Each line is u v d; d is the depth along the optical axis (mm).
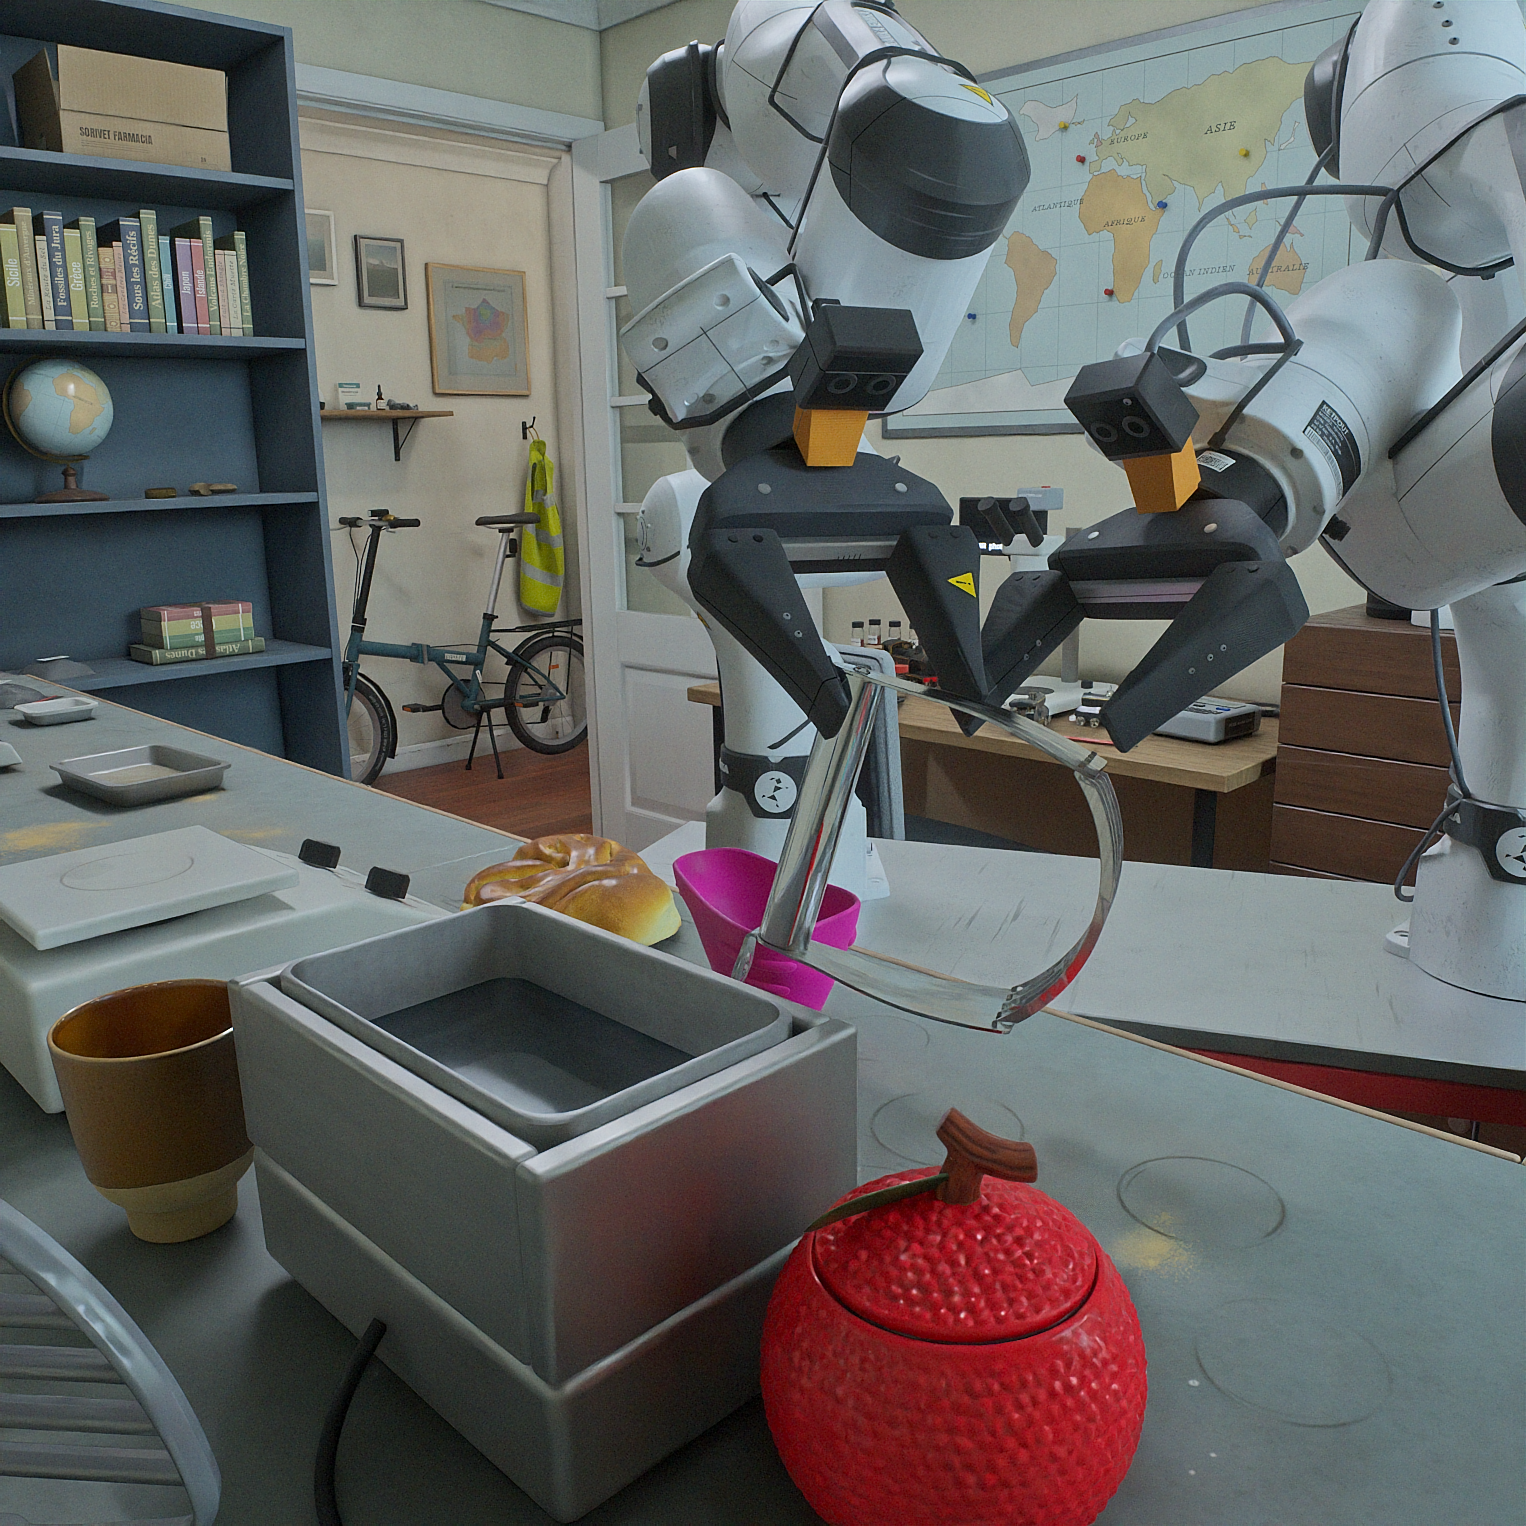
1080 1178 548
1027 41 2544
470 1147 349
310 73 2869
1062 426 2641
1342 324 618
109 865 697
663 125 945
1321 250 2214
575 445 3680
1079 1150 570
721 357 571
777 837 1130
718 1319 387
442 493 5190
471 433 5243
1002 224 627
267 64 2603
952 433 2836
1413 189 684
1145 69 2375
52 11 2323
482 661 5053
